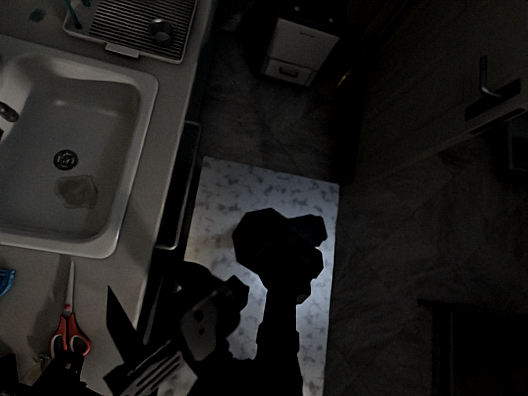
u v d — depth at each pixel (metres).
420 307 1.823
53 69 0.780
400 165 1.302
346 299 1.728
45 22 0.773
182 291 0.223
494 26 0.968
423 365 1.754
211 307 0.218
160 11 0.839
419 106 1.257
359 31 1.780
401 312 1.789
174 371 0.299
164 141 0.781
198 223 0.932
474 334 1.674
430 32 1.305
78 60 0.763
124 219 0.722
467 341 1.713
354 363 1.665
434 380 1.750
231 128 1.779
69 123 0.858
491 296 1.952
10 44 0.734
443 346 1.806
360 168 1.626
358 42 1.840
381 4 1.595
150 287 1.022
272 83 1.902
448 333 1.661
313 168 1.848
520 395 1.857
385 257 1.838
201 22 0.876
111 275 0.692
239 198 0.977
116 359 0.661
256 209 0.983
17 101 0.761
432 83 1.210
